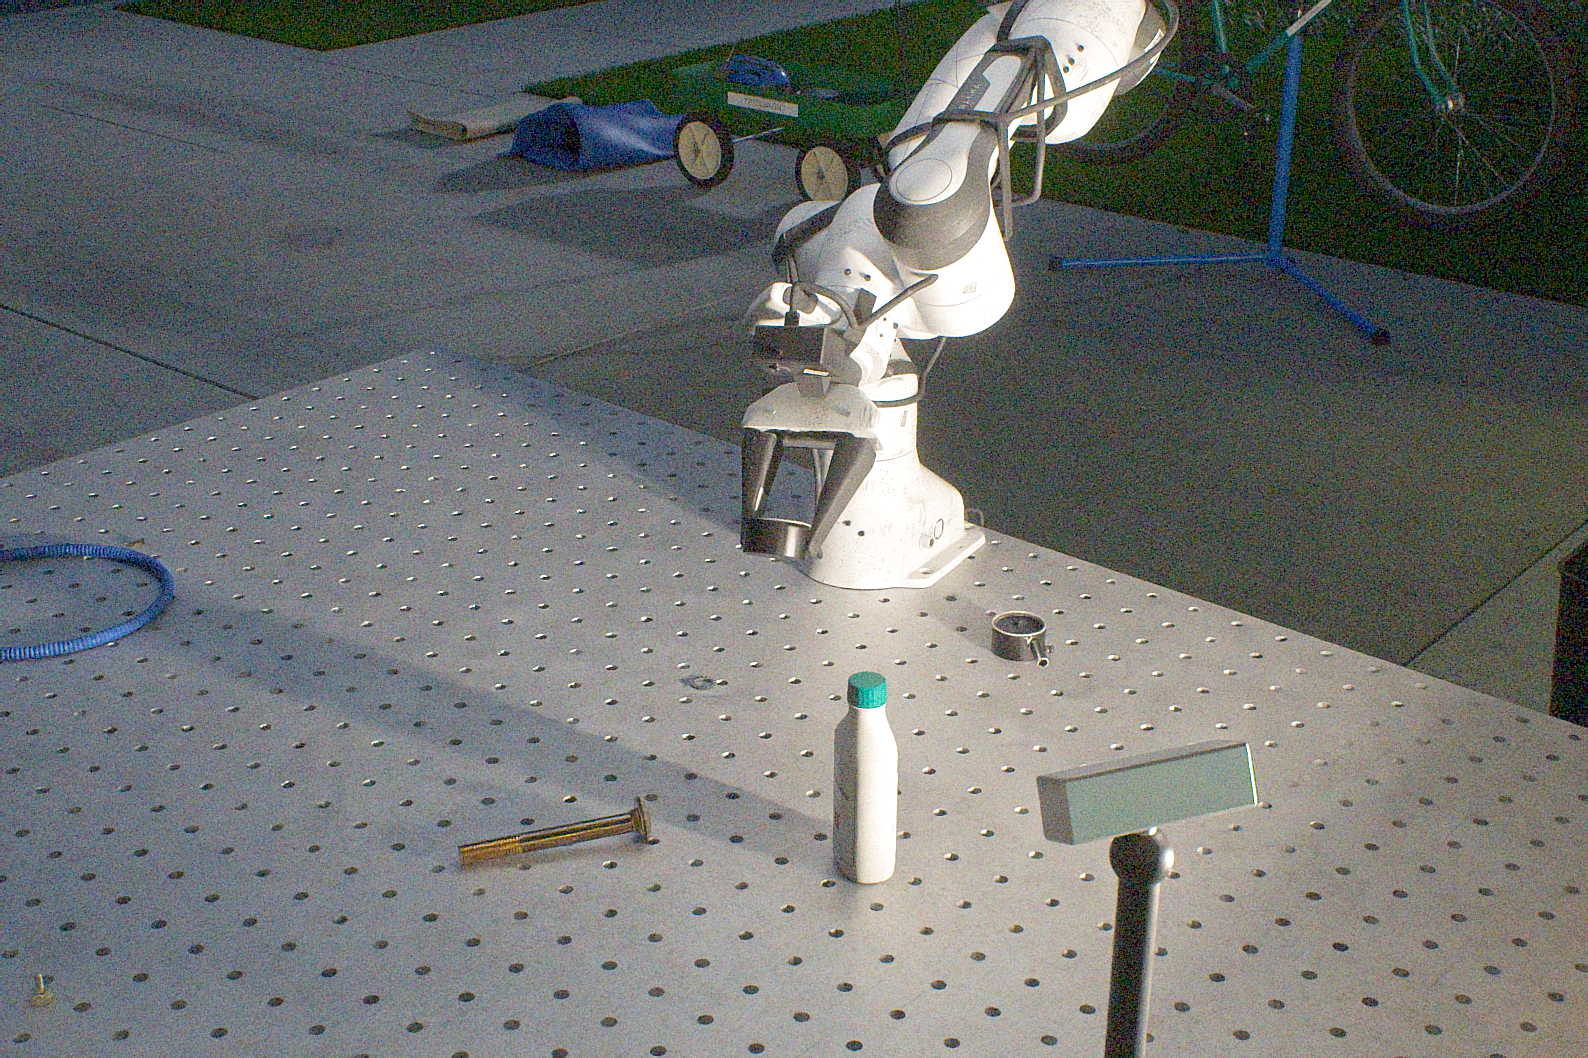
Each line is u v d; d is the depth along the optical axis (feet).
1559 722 6.530
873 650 6.960
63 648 6.887
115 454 8.523
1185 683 6.756
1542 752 6.359
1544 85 27.967
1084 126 6.375
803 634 7.065
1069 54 6.263
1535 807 6.069
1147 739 6.423
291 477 8.307
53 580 7.432
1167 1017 5.165
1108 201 22.729
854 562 7.367
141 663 6.857
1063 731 6.467
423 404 9.062
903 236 5.841
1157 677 6.793
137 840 5.883
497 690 6.696
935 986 5.309
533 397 9.146
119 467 8.396
